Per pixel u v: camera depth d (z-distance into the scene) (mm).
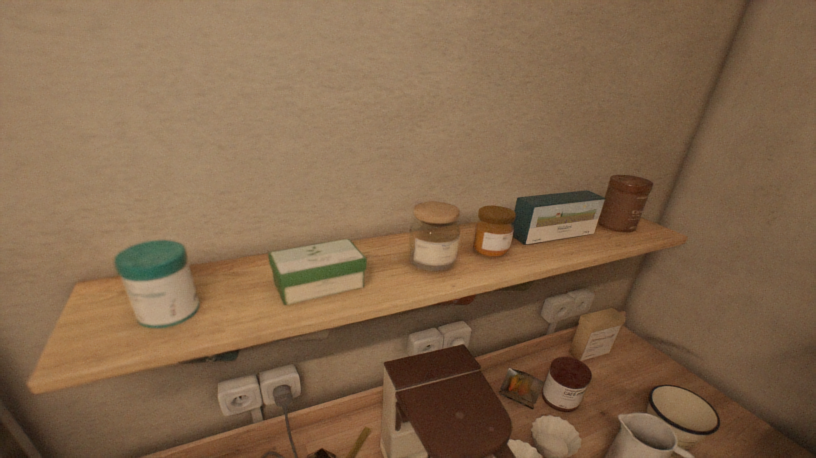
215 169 649
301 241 778
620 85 921
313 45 620
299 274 592
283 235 756
